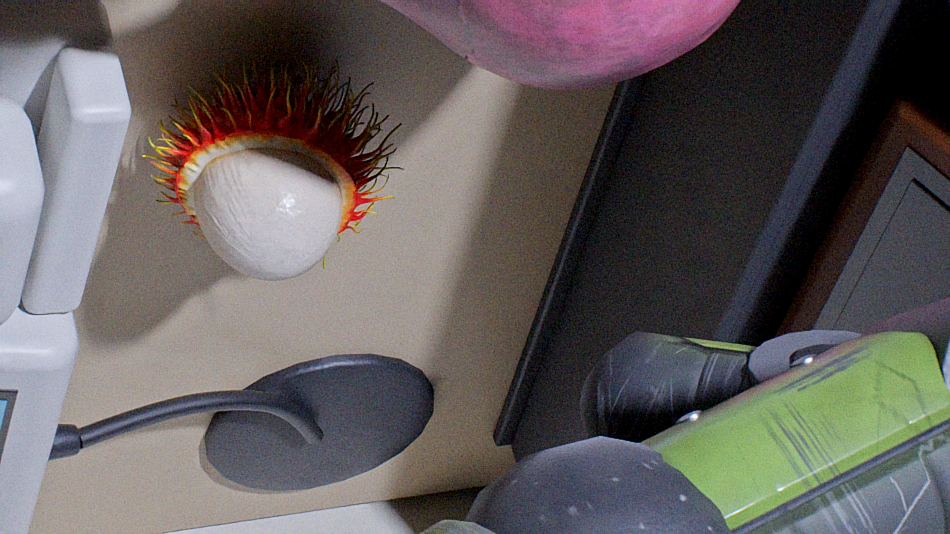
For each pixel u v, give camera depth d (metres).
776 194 0.465
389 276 0.569
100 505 0.623
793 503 0.166
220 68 0.492
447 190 0.546
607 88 0.529
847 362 0.172
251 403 0.577
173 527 0.642
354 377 0.594
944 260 0.465
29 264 0.478
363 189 0.515
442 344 0.599
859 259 0.484
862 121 0.471
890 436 0.169
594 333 0.569
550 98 0.527
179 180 0.491
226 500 0.637
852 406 0.170
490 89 0.520
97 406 0.584
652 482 0.164
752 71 0.469
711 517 0.164
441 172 0.540
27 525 0.539
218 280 0.553
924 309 0.182
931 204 0.460
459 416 0.630
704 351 0.226
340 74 0.503
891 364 0.172
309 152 0.482
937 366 0.173
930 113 0.454
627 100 0.528
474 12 0.397
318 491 0.645
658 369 0.224
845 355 0.174
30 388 0.490
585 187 0.553
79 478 0.610
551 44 0.396
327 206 0.482
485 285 0.582
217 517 0.643
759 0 0.463
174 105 0.494
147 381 0.581
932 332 0.176
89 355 0.566
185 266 0.546
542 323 0.595
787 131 0.457
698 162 0.499
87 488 0.615
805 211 0.493
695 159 0.500
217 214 0.481
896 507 0.168
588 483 0.163
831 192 0.489
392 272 0.568
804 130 0.450
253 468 0.616
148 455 0.609
